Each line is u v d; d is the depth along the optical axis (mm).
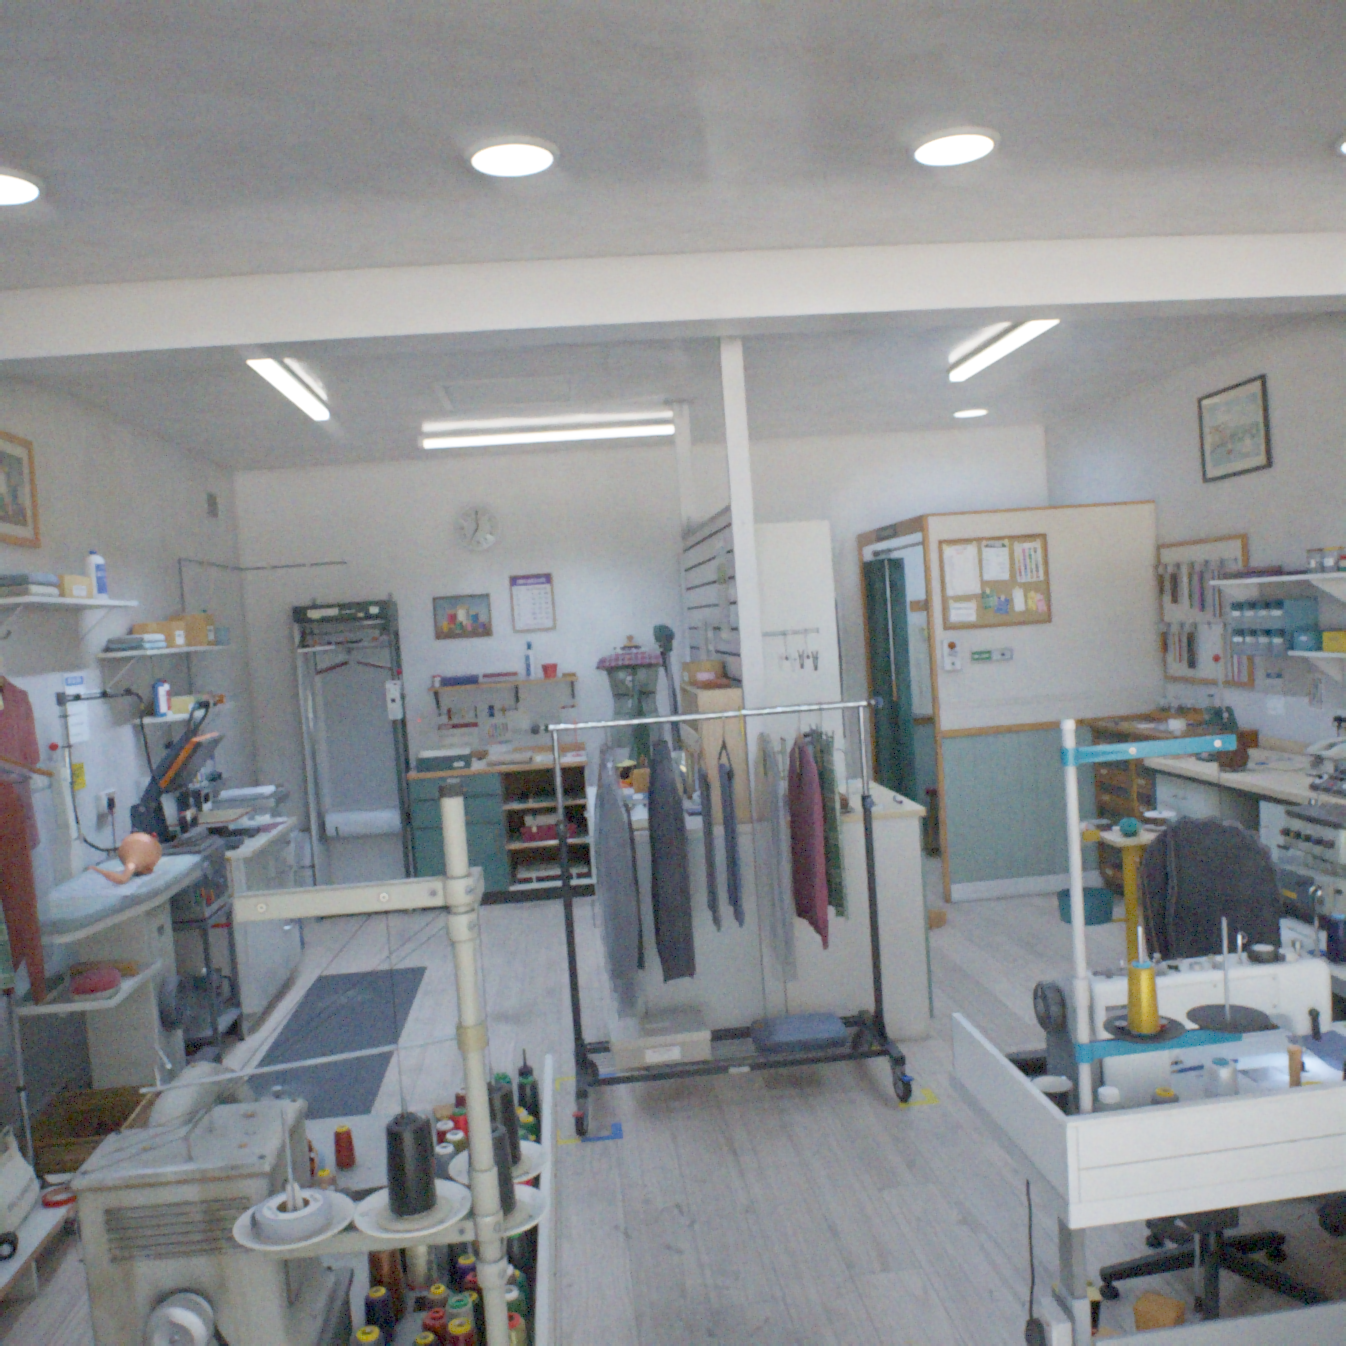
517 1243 1721
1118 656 6793
